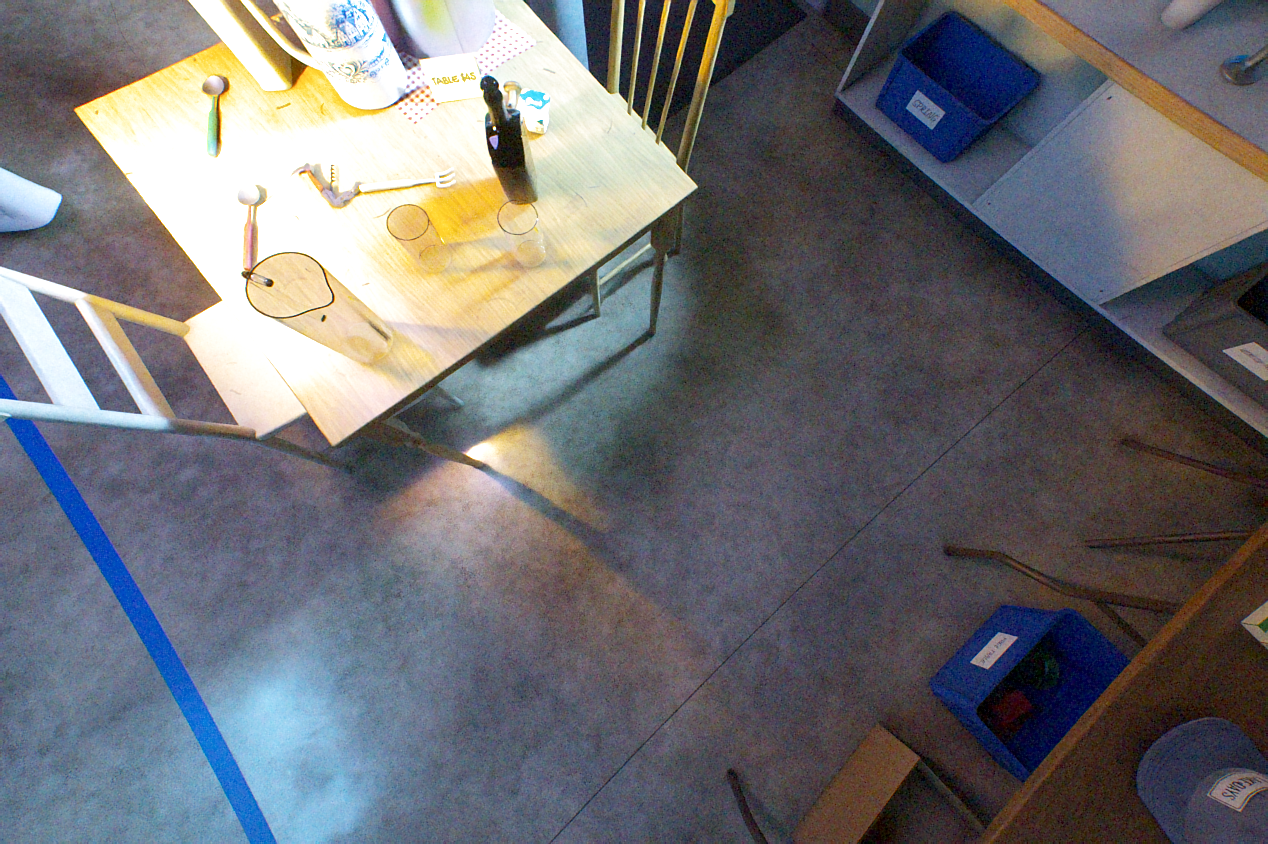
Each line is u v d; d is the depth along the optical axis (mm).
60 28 1973
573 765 1357
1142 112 1274
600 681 1409
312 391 849
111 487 1540
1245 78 1213
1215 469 1403
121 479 1547
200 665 1417
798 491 1559
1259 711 737
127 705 1393
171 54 1959
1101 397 1655
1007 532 1537
